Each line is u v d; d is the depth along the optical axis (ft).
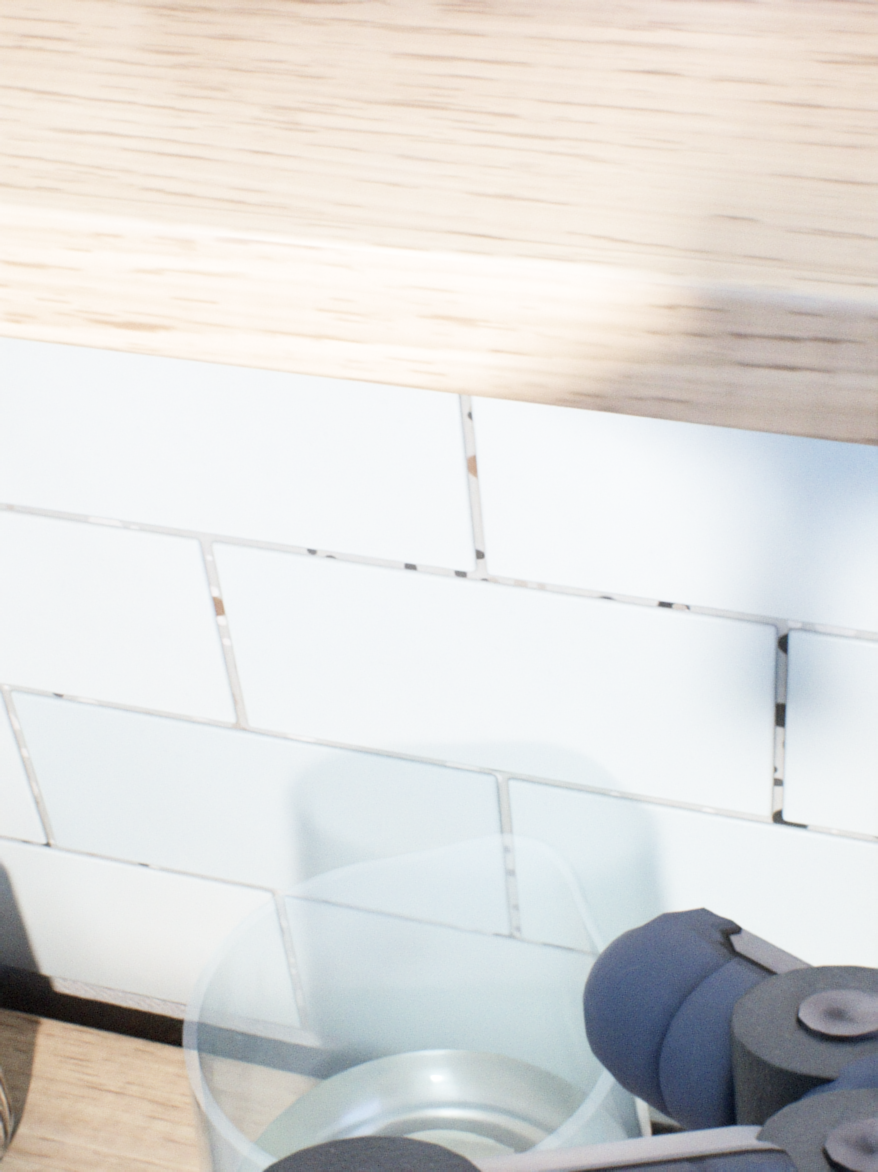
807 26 0.990
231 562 1.919
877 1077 0.482
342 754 2.051
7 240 0.931
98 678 2.087
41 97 0.995
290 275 0.896
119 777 2.183
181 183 0.927
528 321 0.875
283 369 0.934
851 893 1.963
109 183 0.932
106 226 0.911
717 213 0.876
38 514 1.961
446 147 0.933
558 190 0.899
